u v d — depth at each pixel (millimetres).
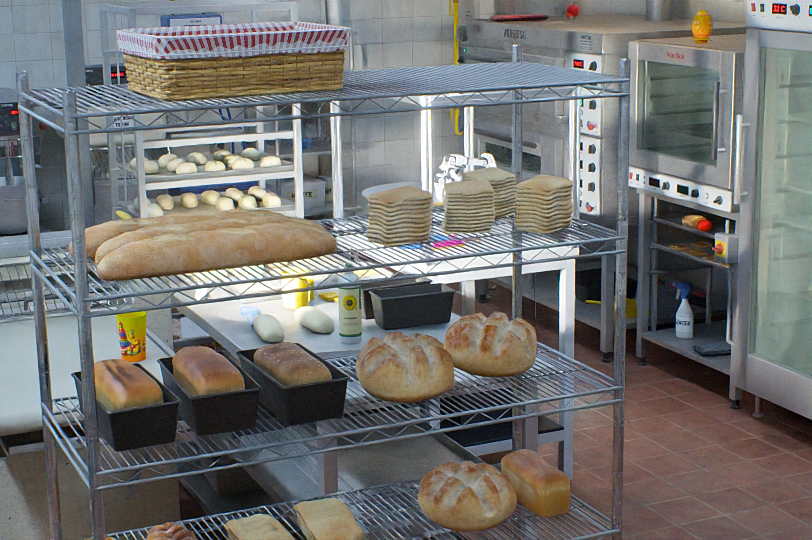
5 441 3550
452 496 3286
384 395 3126
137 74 2913
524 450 3531
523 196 3199
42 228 7871
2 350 4011
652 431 5948
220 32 3069
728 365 6266
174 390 3063
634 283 7334
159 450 4378
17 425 3466
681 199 6269
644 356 6839
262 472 4179
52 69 8075
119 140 7674
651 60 6363
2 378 3756
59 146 8175
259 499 4771
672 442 5817
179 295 4676
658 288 7564
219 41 2786
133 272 2803
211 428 2940
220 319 4376
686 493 5291
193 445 5287
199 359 3032
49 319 4329
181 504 5264
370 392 3143
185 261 2837
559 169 6966
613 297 6842
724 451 5708
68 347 4030
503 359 3258
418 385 3115
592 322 6965
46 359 3151
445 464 3380
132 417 2846
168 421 2885
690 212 6731
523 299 8110
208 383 2934
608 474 5487
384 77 3173
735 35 6705
